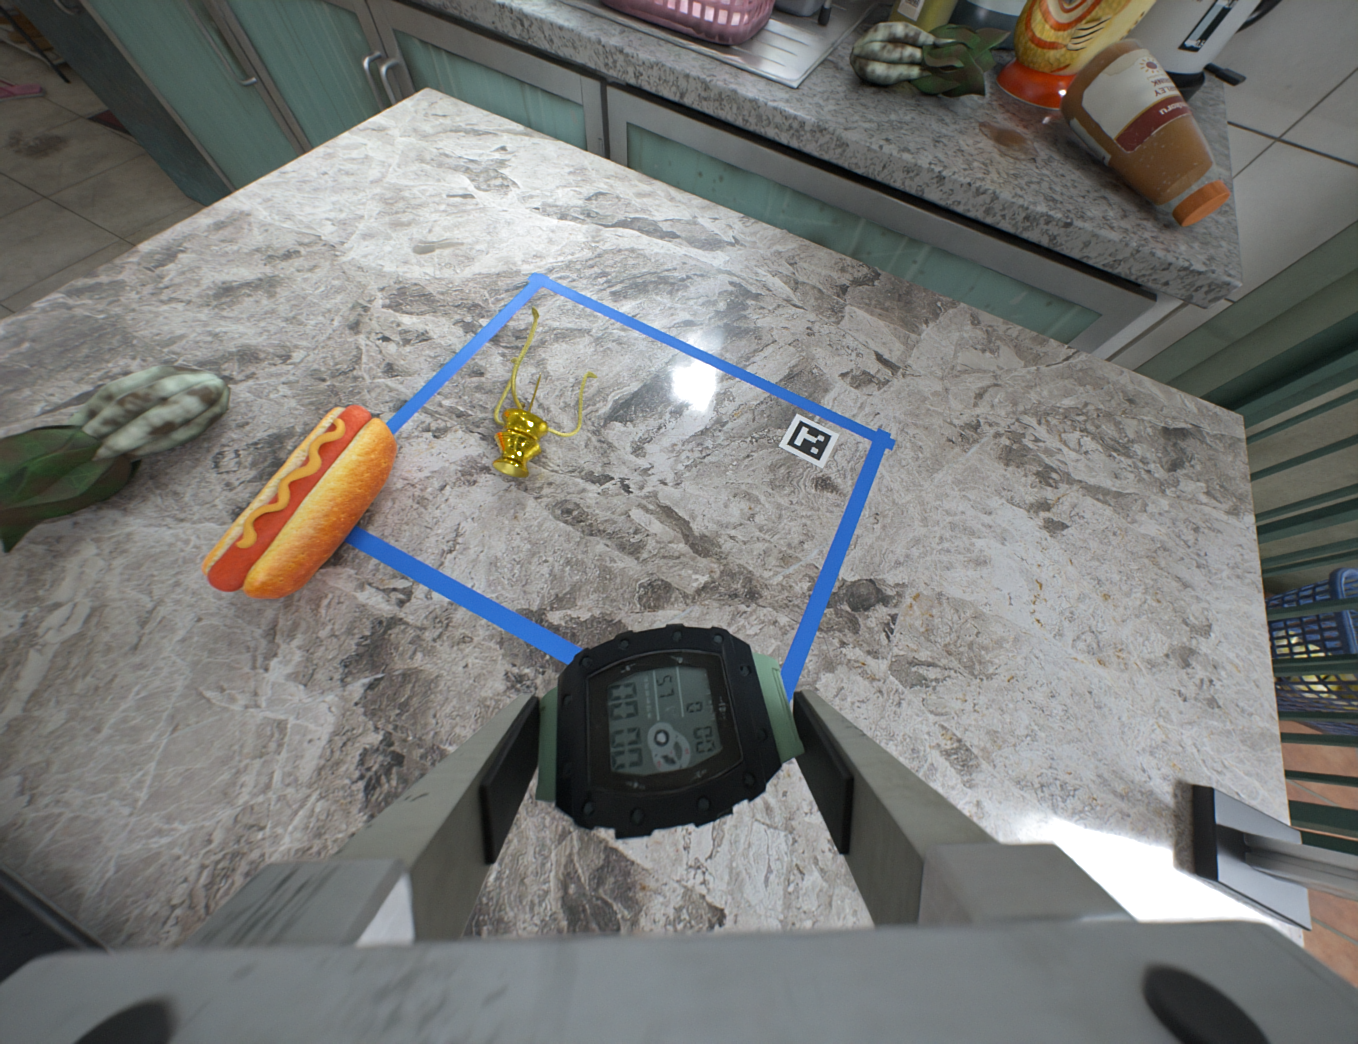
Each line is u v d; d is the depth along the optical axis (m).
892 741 0.285
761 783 0.084
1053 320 0.512
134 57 0.961
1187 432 0.428
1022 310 0.520
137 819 0.234
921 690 0.300
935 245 0.510
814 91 0.489
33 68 1.771
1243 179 0.690
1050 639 0.324
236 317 0.381
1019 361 0.449
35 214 1.436
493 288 0.425
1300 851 0.245
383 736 0.260
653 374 0.397
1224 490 0.401
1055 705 0.304
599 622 0.300
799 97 0.480
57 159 1.557
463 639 0.287
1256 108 0.634
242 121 0.957
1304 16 0.563
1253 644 0.338
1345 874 0.231
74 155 1.574
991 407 0.418
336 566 0.299
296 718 0.260
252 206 0.443
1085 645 0.325
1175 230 0.434
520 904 0.233
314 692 0.266
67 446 0.271
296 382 0.359
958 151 0.461
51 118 1.649
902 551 0.344
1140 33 0.514
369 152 0.498
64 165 1.547
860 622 0.316
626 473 0.351
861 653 0.307
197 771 0.245
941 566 0.342
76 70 1.160
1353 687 1.049
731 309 0.443
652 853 0.248
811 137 0.473
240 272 0.404
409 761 0.256
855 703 0.292
